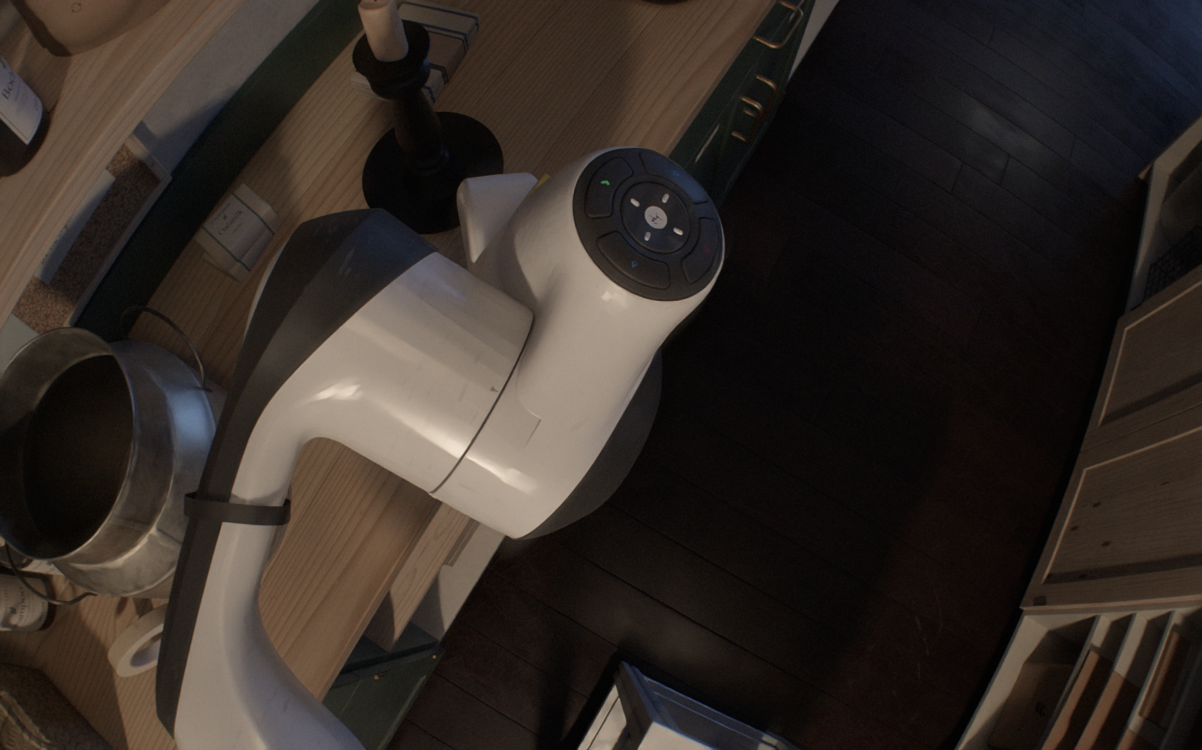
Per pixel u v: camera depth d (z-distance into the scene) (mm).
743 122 1386
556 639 1624
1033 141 1949
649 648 1621
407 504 774
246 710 284
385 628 1128
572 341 314
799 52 1868
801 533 1681
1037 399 1760
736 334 1789
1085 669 1183
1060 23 2087
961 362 1780
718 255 326
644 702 940
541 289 335
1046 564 1519
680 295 314
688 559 1667
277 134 879
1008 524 1684
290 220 849
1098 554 1326
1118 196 1917
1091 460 1543
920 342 1791
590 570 1660
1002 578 1653
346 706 924
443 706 1584
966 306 1816
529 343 327
